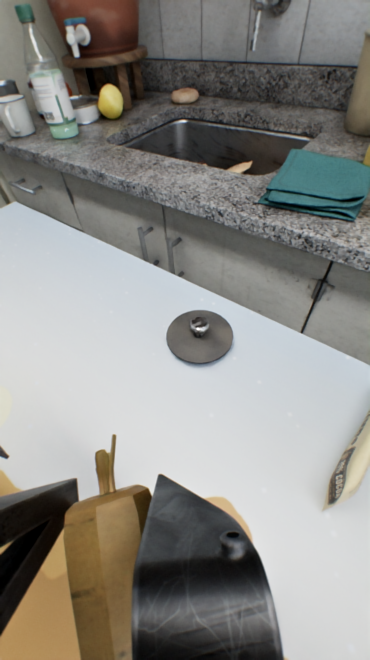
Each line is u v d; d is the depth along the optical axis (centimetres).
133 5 72.9
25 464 31.2
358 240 37.9
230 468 29.5
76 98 84.7
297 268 48.7
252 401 34.0
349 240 38.0
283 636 21.8
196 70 87.3
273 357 37.6
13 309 47.0
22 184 91.8
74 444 32.2
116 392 36.0
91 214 78.0
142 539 5.1
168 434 32.2
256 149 80.0
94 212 76.4
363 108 57.5
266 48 74.7
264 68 76.6
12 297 48.9
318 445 30.3
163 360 38.6
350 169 44.9
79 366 38.9
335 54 67.6
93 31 72.0
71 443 32.3
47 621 23.2
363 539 25.1
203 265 63.2
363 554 24.5
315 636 21.6
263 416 32.7
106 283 49.5
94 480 29.7
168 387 35.9
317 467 29.0
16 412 35.2
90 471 30.3
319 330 54.7
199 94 91.4
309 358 37.2
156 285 48.3
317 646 21.3
